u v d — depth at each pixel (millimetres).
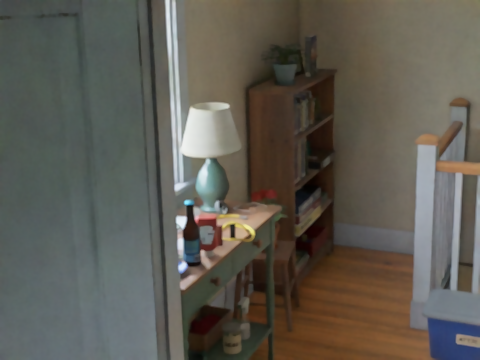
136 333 1875
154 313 1875
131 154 1761
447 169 4005
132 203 1790
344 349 4078
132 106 1734
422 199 4075
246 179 4611
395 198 5246
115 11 1672
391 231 5304
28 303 1784
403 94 5045
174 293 2020
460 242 5100
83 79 1693
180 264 3087
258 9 4556
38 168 1714
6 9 1610
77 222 1771
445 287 4815
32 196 1725
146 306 1865
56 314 1810
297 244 5039
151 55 1803
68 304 1812
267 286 3855
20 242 1743
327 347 4102
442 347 3914
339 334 4238
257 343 3765
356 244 5424
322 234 5182
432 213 4073
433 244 4166
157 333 1955
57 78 1677
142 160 1772
